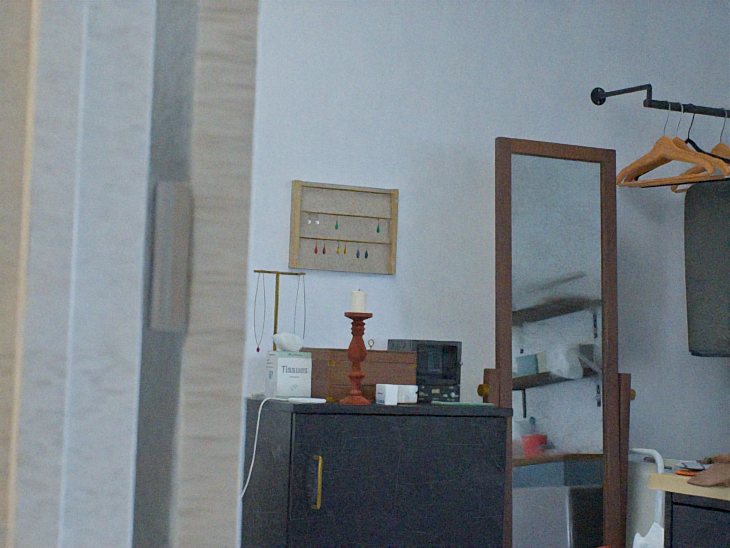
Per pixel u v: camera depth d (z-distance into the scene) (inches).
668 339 199.64
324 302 177.68
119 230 38.92
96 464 38.52
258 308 173.97
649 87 186.51
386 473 161.59
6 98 37.70
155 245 39.39
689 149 186.23
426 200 184.01
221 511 40.02
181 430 39.90
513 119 189.76
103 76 38.82
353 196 179.08
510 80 189.69
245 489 165.96
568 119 193.41
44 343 37.51
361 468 160.30
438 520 164.26
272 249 174.90
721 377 203.40
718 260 187.39
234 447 40.15
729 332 186.21
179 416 40.13
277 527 158.87
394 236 180.56
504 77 189.31
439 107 185.09
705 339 188.39
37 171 37.52
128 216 39.03
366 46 180.85
